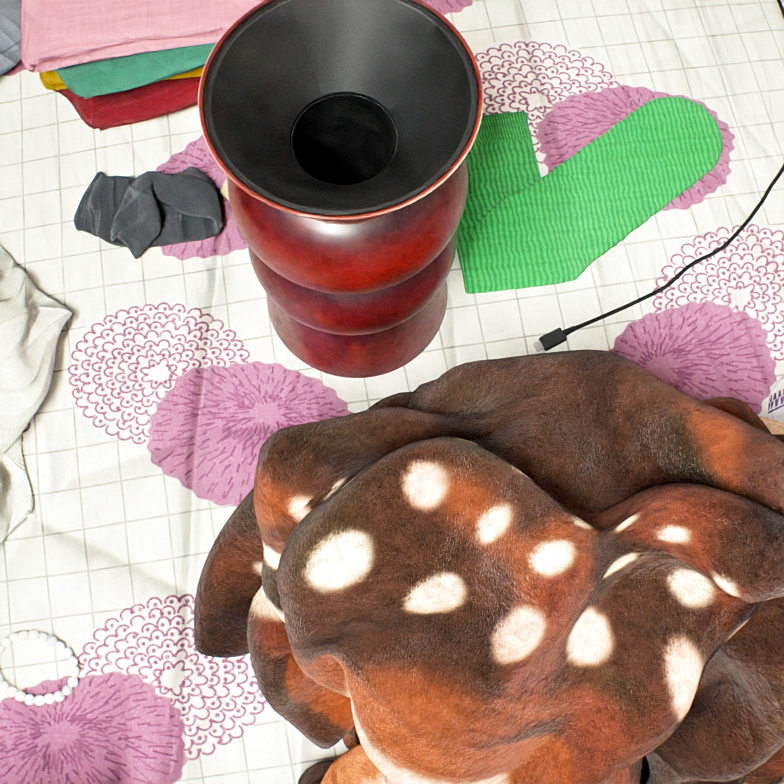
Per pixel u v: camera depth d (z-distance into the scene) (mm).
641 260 778
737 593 521
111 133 807
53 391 745
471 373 631
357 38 507
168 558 710
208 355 753
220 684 685
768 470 536
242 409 742
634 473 598
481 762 523
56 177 796
